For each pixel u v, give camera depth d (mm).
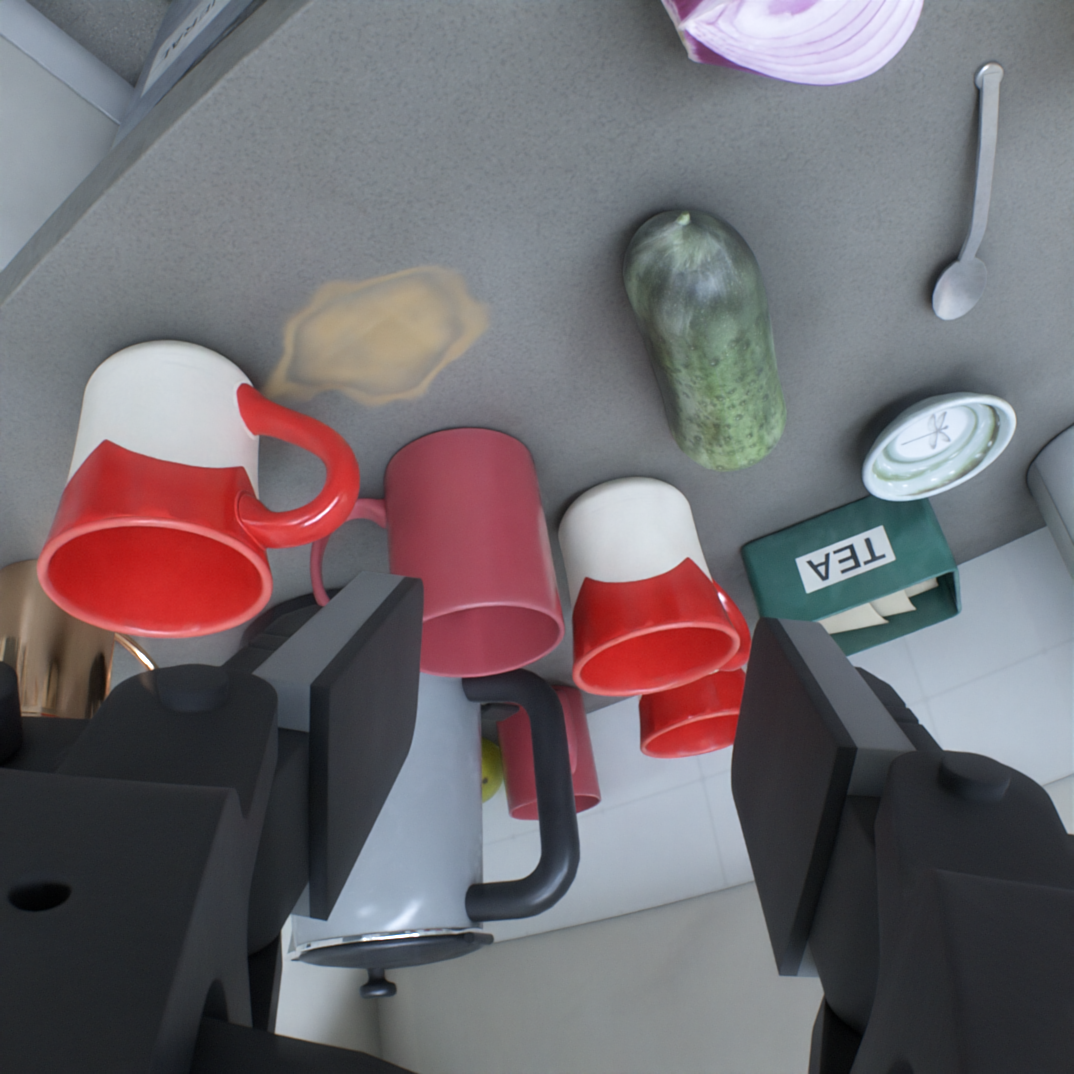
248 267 322
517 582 383
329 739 66
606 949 715
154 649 579
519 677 547
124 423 311
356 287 340
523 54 265
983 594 642
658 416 441
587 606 450
